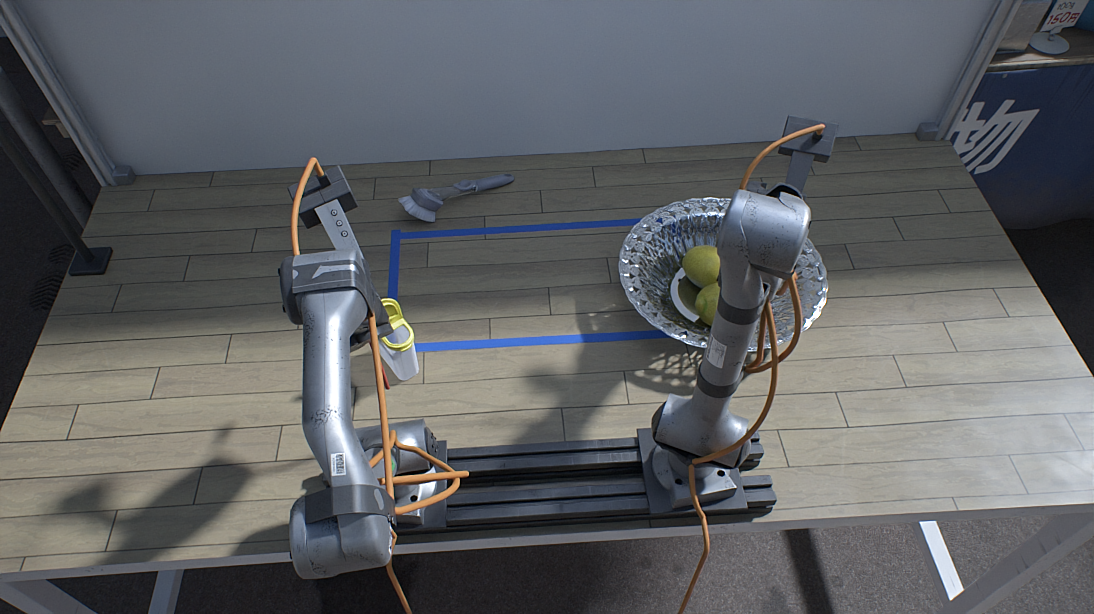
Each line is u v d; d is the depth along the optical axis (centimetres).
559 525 108.9
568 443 112.3
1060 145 195.3
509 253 140.9
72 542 109.1
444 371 125.3
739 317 80.5
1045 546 128.6
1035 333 127.5
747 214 71.7
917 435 116.5
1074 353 125.0
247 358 127.7
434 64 139.6
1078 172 201.5
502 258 140.1
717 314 83.2
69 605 127.5
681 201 137.9
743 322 80.9
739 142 158.0
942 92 151.3
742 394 121.5
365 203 149.6
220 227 146.4
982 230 141.8
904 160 153.8
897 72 147.0
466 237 143.5
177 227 146.6
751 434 91.4
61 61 135.3
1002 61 176.3
